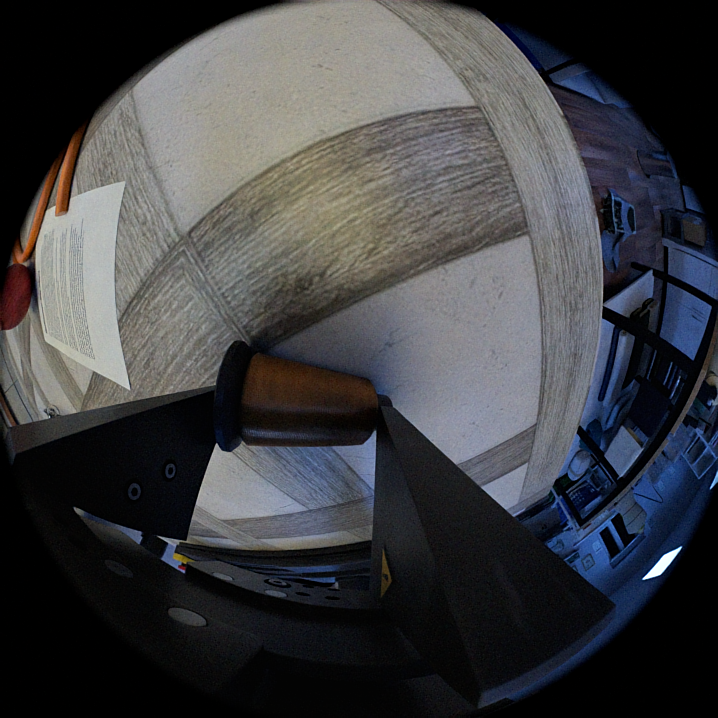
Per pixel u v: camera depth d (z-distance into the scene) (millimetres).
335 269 93
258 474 161
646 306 676
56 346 74
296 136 60
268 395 78
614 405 1212
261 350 108
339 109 55
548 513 2796
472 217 84
